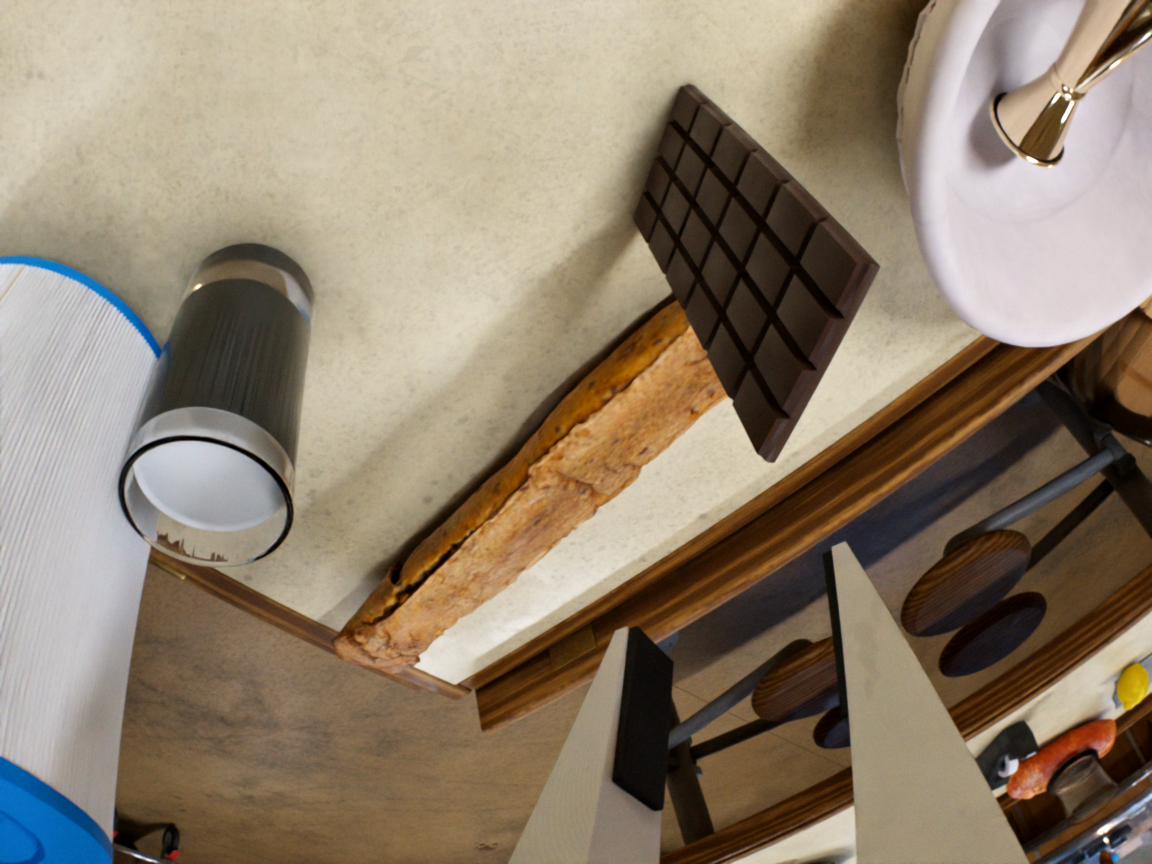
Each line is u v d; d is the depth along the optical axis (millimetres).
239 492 253
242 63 258
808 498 495
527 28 276
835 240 197
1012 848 63
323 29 257
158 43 241
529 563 423
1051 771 1217
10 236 271
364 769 2227
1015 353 443
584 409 368
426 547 422
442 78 283
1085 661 965
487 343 374
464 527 403
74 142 255
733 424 445
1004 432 1761
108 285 303
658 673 135
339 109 281
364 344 358
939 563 1263
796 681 1376
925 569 2108
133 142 265
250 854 2663
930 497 1864
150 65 246
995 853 64
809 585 1999
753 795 3136
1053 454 1890
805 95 317
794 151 335
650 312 381
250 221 304
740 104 315
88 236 285
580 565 502
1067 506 2111
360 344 358
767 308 232
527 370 389
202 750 2007
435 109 291
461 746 2217
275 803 2326
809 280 212
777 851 1187
